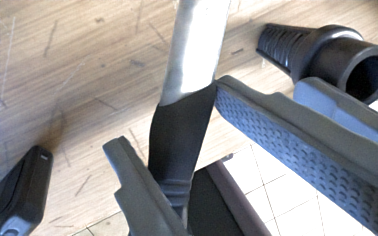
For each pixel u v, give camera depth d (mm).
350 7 293
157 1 239
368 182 88
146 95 271
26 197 198
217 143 319
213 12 136
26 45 226
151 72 263
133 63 255
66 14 225
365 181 89
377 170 89
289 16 278
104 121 271
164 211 99
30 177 216
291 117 116
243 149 1503
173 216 97
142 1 236
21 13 216
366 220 98
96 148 281
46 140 263
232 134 320
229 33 268
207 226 812
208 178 962
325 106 181
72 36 233
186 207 146
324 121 110
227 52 276
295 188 1744
